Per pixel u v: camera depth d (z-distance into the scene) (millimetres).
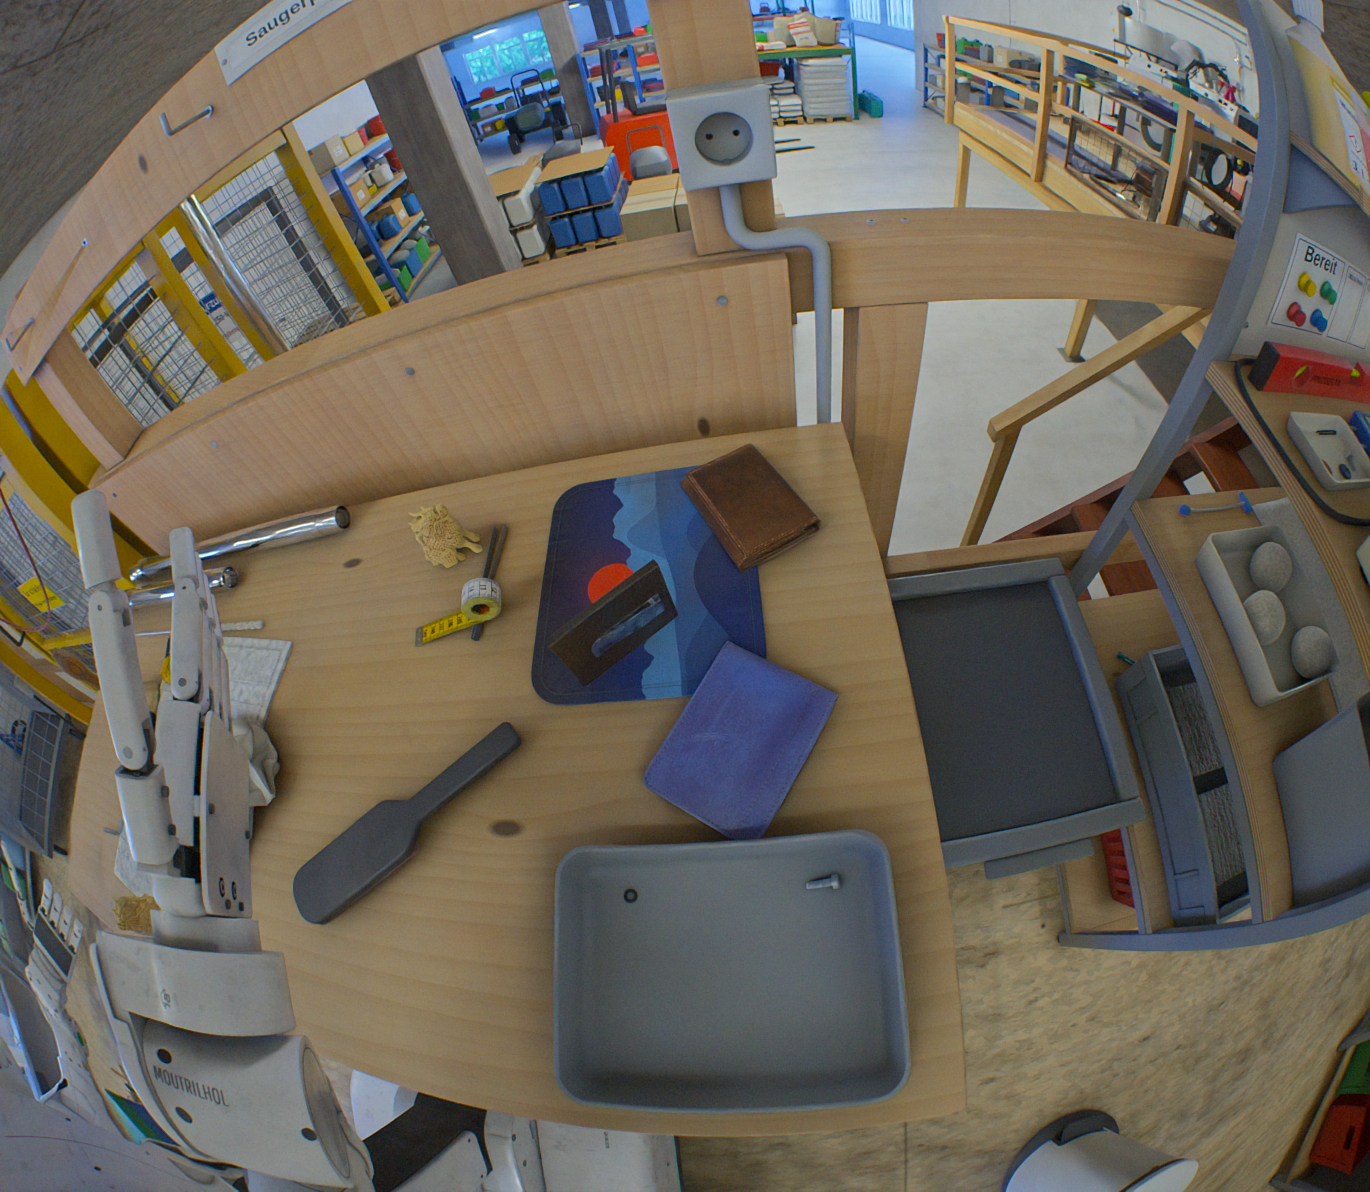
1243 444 1798
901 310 469
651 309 449
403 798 379
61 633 908
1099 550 701
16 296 222
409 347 457
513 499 531
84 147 801
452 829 361
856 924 288
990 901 894
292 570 542
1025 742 592
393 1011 288
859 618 402
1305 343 364
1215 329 386
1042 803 549
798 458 498
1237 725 425
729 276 425
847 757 349
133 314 675
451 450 573
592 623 360
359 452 561
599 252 468
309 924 327
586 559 469
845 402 621
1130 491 605
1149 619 778
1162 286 410
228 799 176
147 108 1330
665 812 349
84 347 1038
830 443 502
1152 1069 587
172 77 1201
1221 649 473
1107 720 570
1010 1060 710
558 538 488
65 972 191
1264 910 318
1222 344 386
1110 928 738
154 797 113
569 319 452
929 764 603
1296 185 203
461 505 541
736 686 372
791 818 334
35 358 308
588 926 309
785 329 470
